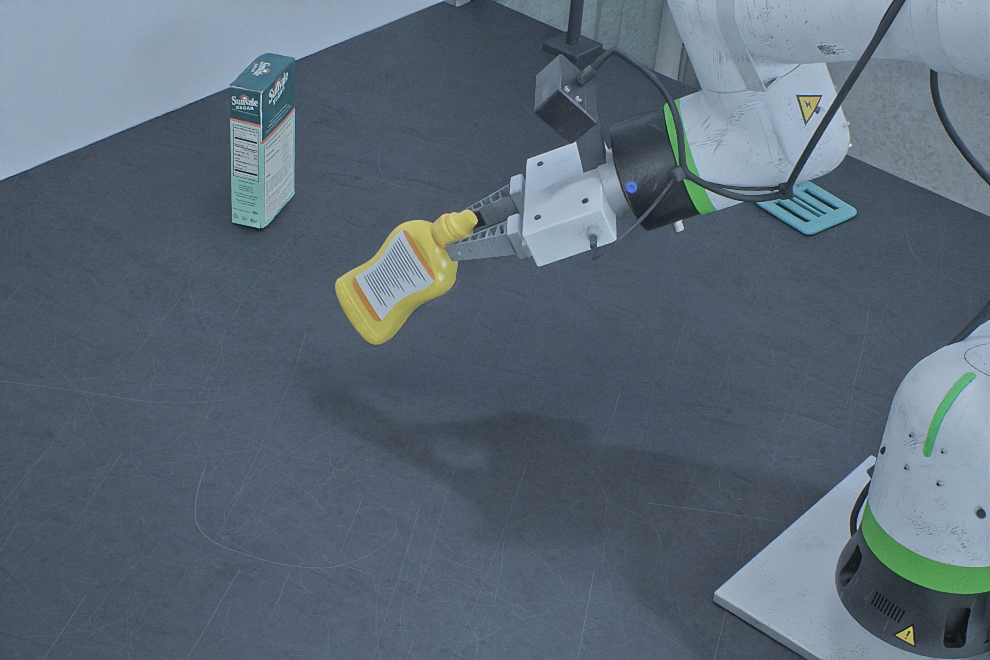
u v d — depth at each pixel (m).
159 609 1.384
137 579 1.410
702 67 1.378
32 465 1.519
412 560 1.452
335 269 1.812
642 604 1.428
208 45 2.073
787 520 1.529
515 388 1.662
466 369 1.682
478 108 2.135
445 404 1.633
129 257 1.804
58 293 1.740
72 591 1.394
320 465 1.546
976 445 1.267
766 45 1.307
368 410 1.617
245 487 1.514
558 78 1.410
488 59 2.250
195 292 1.759
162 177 1.943
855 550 1.424
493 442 1.591
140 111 2.033
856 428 1.647
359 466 1.549
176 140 2.015
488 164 2.020
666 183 1.425
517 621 1.401
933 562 1.341
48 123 1.930
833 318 1.802
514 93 2.175
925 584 1.355
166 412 1.594
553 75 1.424
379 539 1.471
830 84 1.403
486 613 1.406
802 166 1.311
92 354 1.659
